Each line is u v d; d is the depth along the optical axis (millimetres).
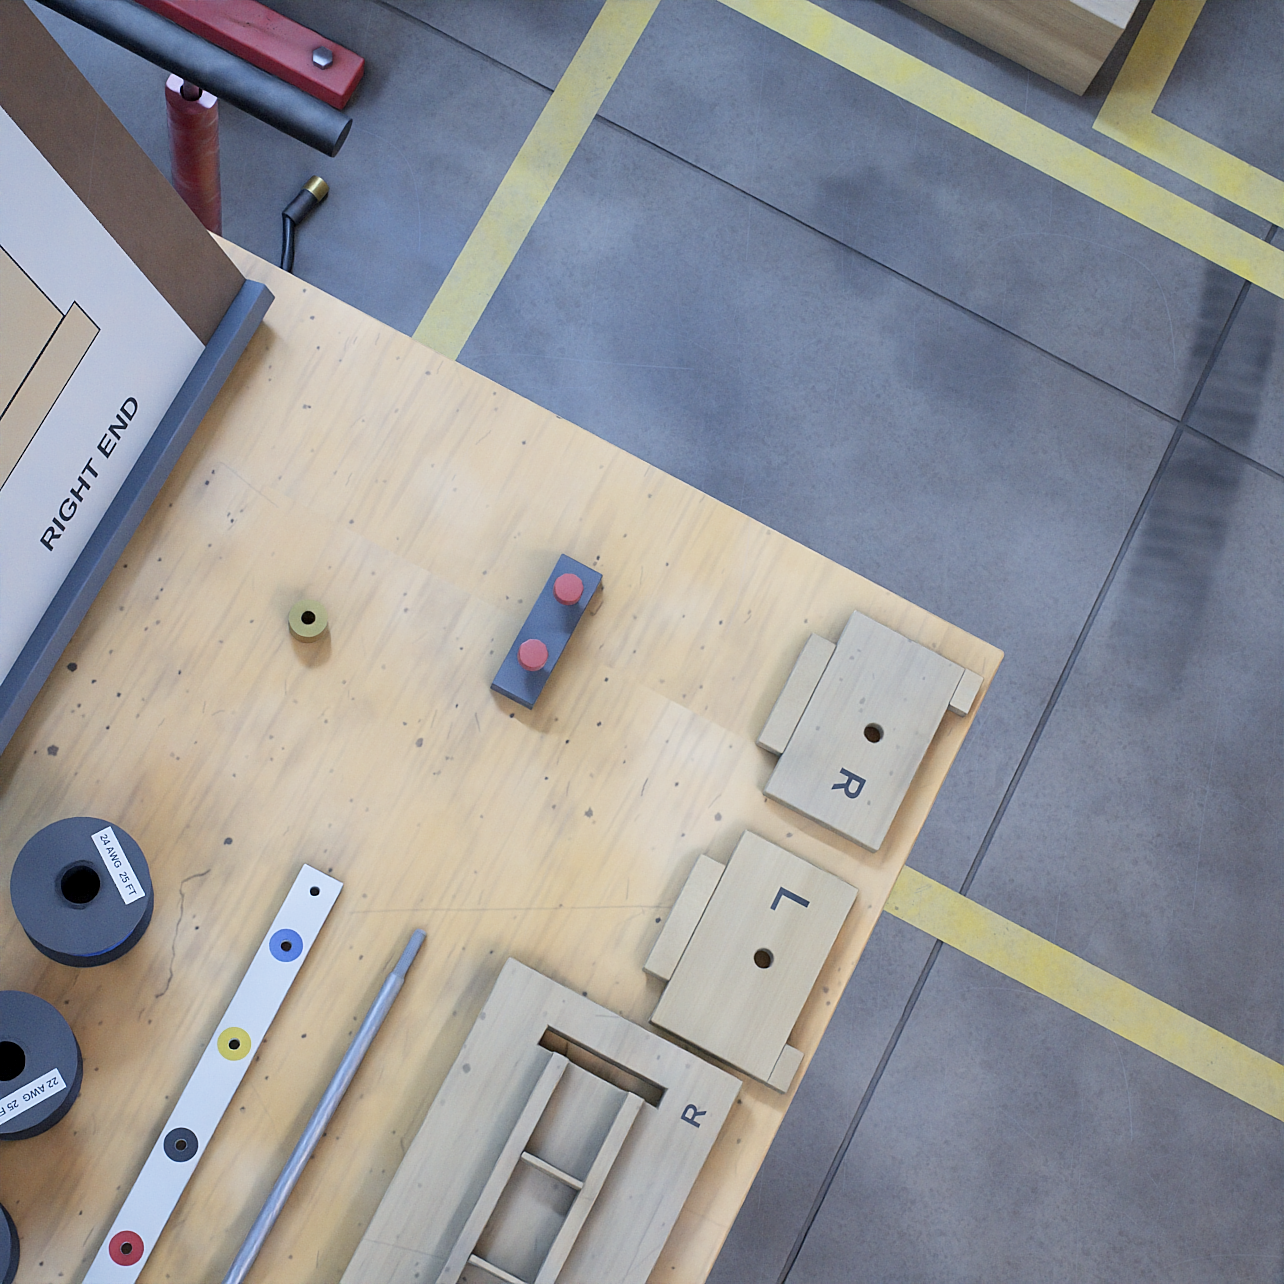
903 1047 2138
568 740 1285
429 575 1298
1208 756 2237
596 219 2295
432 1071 1235
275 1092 1223
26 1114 1164
